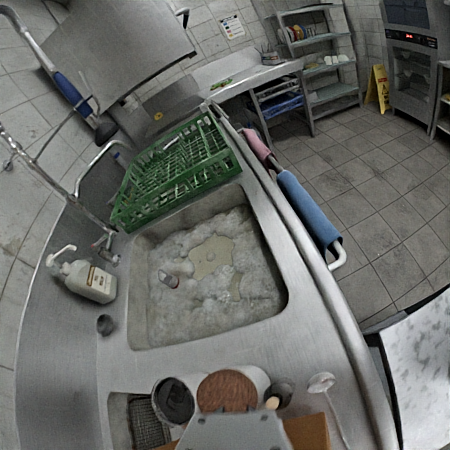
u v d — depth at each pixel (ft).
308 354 0.811
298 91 6.295
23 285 1.034
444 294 0.700
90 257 1.911
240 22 4.381
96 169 2.603
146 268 2.108
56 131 1.153
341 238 1.217
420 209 3.078
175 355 1.107
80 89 2.044
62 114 2.146
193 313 1.514
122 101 4.224
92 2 1.066
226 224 1.955
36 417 0.431
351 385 0.602
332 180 4.798
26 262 1.150
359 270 3.238
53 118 1.935
